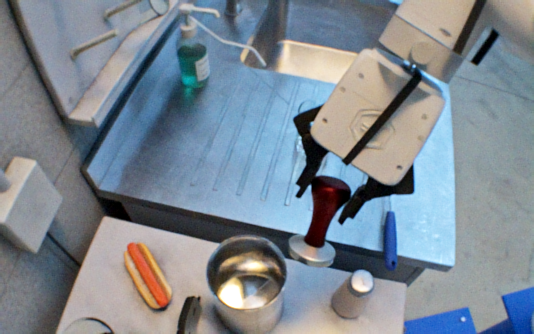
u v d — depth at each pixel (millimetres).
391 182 366
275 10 1155
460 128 2086
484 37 2618
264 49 1147
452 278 1634
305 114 381
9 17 363
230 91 832
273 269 596
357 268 756
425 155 788
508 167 1979
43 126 511
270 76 868
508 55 2539
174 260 664
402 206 721
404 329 742
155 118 783
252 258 594
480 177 1924
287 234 689
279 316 599
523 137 2112
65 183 606
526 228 1794
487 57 2482
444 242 691
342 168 750
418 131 336
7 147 439
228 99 819
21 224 445
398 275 747
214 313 625
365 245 676
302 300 648
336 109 349
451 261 673
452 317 1533
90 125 551
